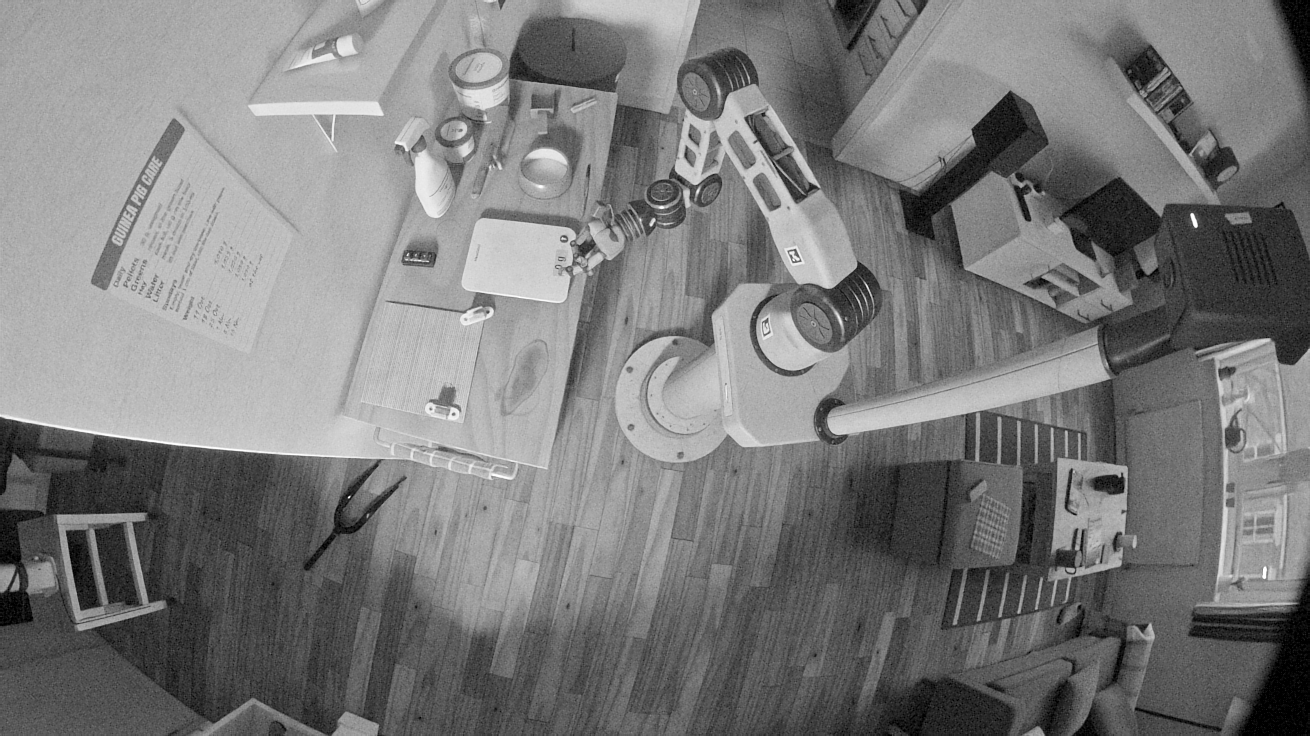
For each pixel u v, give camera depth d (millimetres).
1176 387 792
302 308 668
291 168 561
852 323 526
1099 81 668
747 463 1520
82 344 284
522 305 880
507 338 862
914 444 1470
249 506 1559
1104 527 826
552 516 1512
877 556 1350
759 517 1456
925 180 1756
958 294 1652
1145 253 869
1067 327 1529
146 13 255
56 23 172
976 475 1052
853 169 1887
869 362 1595
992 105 1147
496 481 1560
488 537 1500
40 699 694
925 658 1159
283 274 602
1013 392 290
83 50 209
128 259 327
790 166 543
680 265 1768
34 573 825
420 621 1411
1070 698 531
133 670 1258
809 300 568
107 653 1247
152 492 1581
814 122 1985
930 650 1167
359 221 795
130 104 280
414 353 860
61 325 258
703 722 1219
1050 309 1575
